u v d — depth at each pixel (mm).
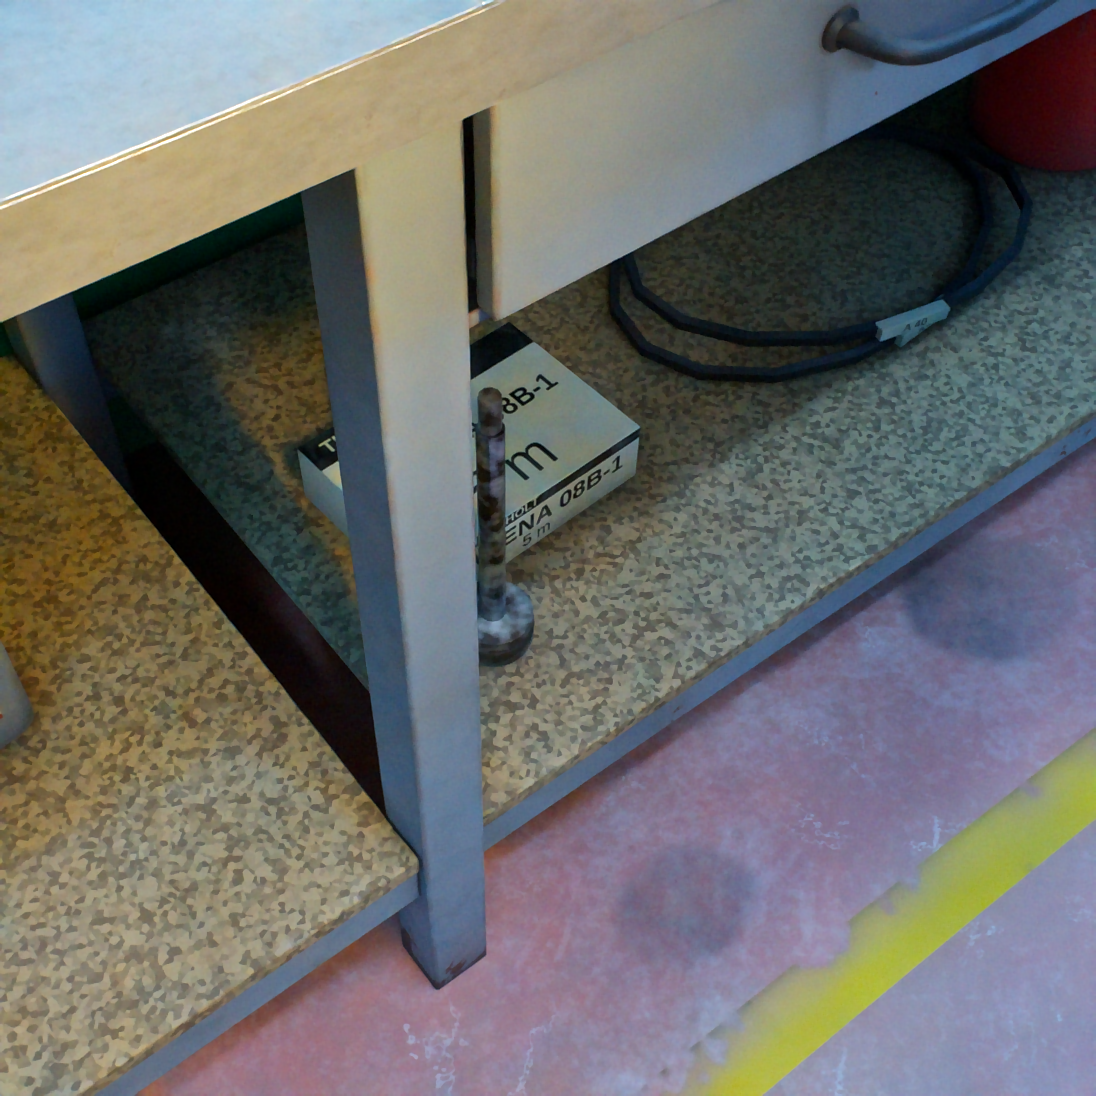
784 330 1365
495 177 607
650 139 654
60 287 460
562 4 516
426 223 615
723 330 1327
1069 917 1268
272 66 470
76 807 1058
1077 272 1418
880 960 1240
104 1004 973
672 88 641
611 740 1117
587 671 1135
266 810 1058
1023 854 1301
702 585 1187
